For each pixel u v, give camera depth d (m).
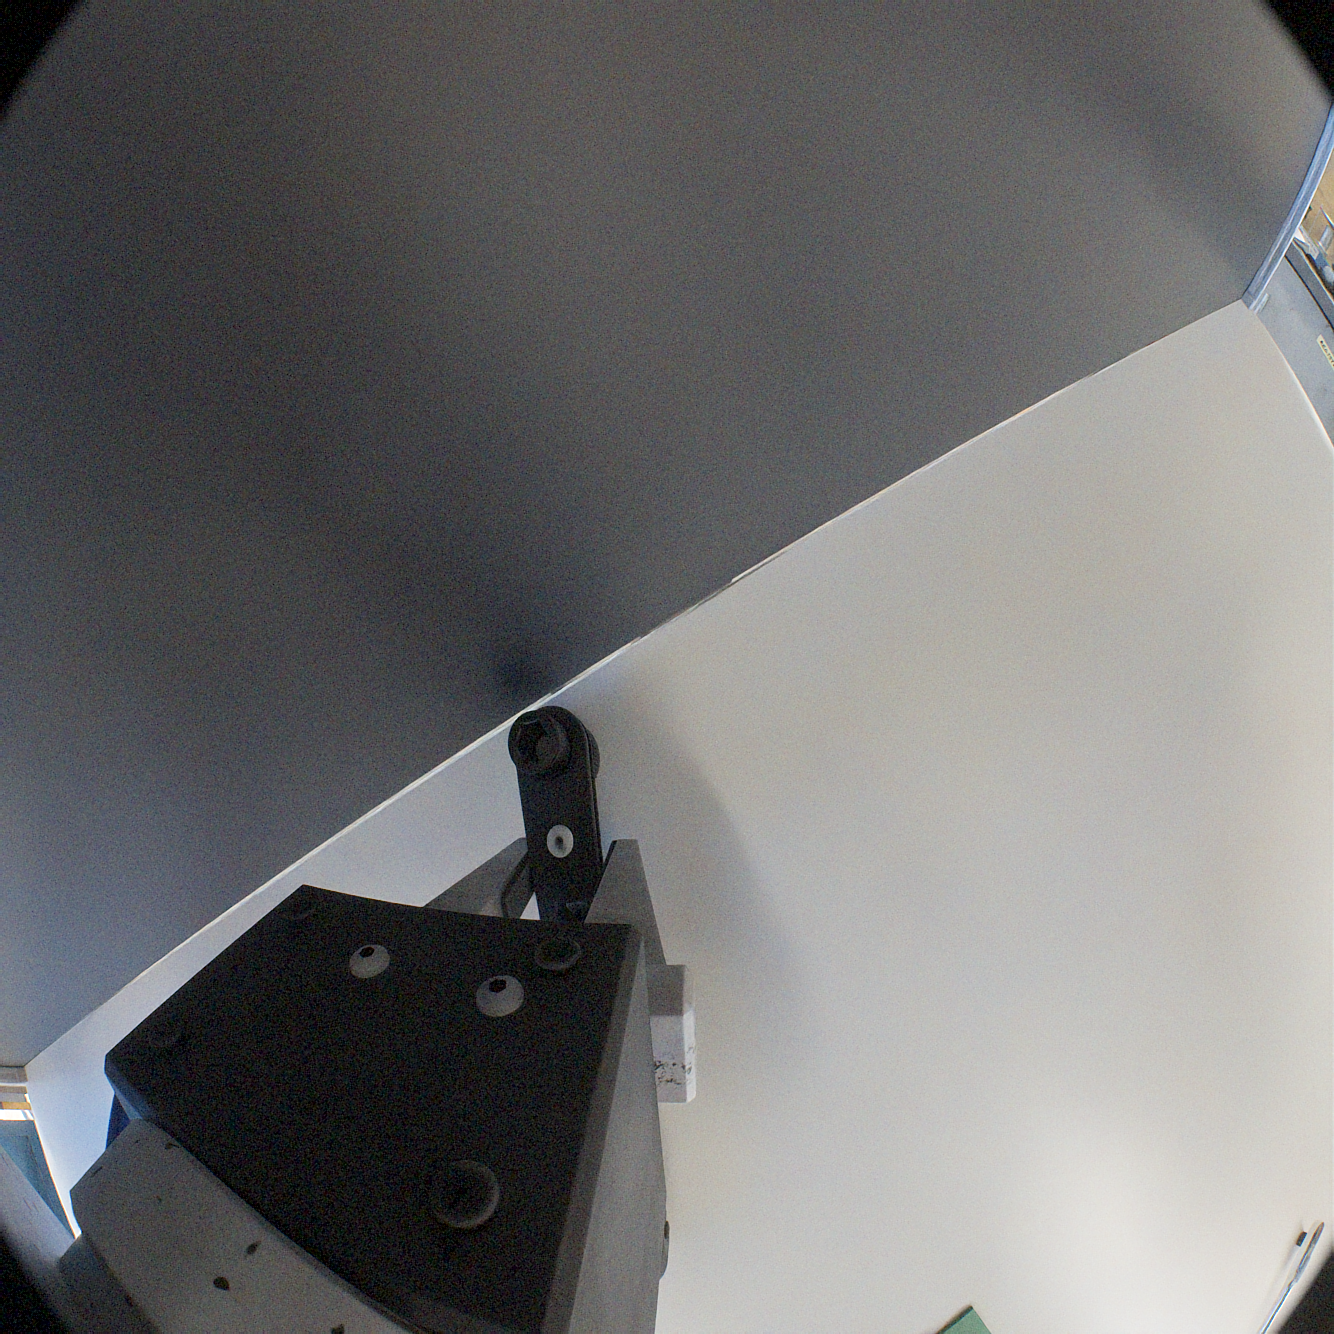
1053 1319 0.076
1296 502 0.170
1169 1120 0.096
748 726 0.164
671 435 0.104
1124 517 0.175
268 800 0.119
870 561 0.177
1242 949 0.109
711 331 0.086
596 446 0.095
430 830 0.162
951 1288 0.096
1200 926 0.120
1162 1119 0.097
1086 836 0.141
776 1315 0.103
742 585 0.178
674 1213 0.120
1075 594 0.167
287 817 0.133
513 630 0.130
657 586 0.154
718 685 0.168
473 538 0.096
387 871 0.158
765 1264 0.111
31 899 0.057
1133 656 0.157
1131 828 0.138
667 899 0.151
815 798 0.156
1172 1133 0.093
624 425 0.095
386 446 0.068
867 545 0.179
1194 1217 0.067
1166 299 0.165
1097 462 0.184
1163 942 0.122
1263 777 0.129
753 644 0.171
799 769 0.159
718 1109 0.130
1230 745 0.138
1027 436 0.190
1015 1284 0.090
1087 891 0.135
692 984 0.081
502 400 0.075
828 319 0.096
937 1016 0.132
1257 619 0.152
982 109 0.057
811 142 0.059
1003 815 0.147
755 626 0.173
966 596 0.170
